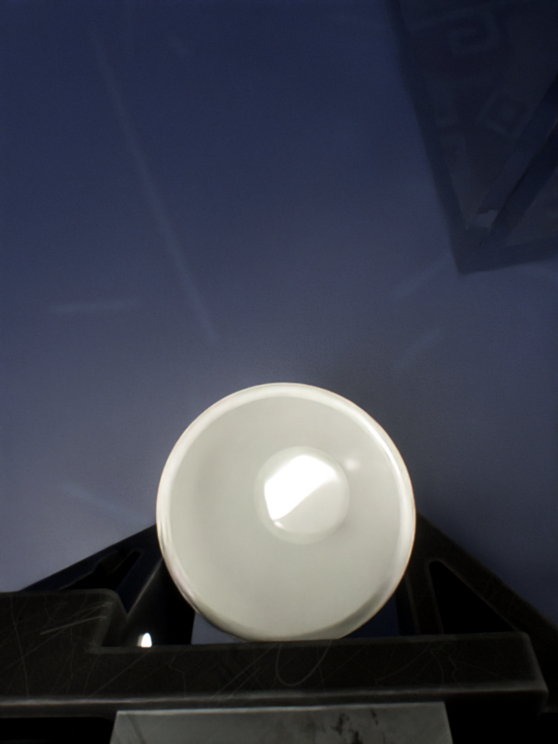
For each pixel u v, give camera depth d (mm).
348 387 164
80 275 179
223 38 186
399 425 160
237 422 115
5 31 197
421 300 165
